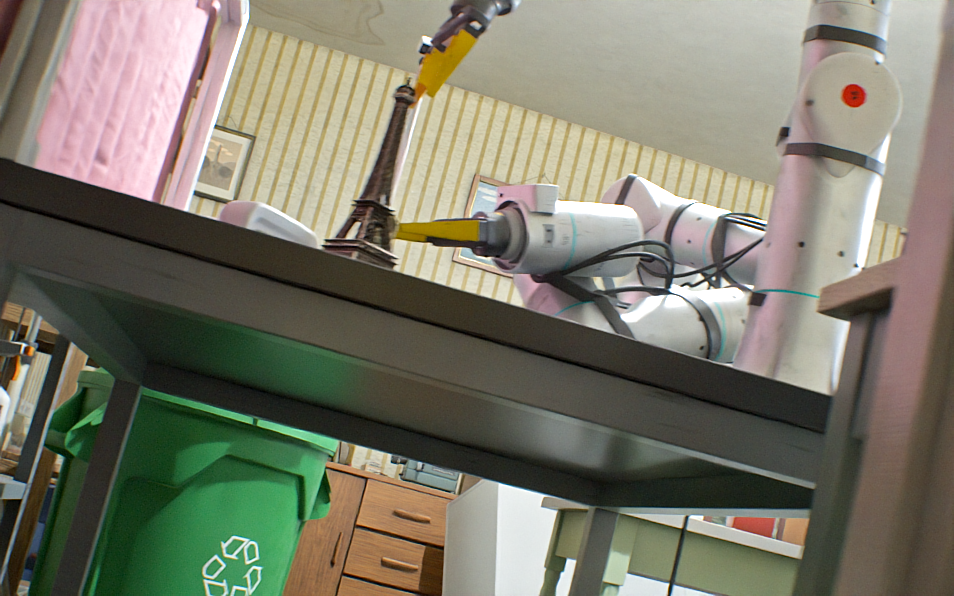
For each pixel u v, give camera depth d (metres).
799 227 1.485
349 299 1.106
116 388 2.228
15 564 3.006
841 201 1.483
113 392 2.226
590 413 1.135
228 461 2.593
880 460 0.610
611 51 4.611
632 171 5.458
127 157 1.874
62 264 1.074
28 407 3.366
